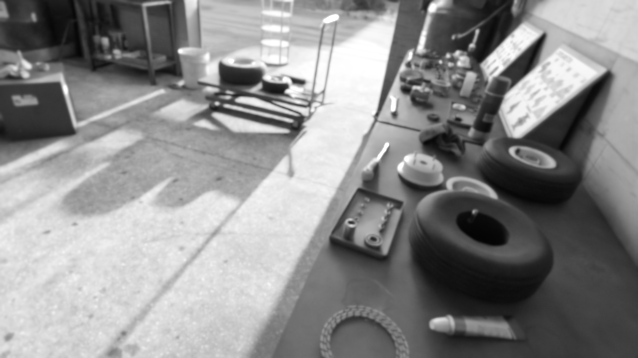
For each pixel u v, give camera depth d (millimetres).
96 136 2654
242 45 5604
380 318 548
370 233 702
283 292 1637
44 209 1919
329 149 2907
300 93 3097
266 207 2161
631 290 668
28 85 2339
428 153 1072
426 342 526
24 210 1894
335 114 3571
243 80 3131
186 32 3767
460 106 1451
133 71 3984
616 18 1069
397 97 1473
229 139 2856
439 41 2529
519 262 577
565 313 603
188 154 2585
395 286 612
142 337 1375
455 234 630
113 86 3537
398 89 1595
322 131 3189
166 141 2711
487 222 710
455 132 1240
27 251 1662
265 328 1471
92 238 1782
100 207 1986
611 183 888
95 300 1487
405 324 549
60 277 1562
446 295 608
